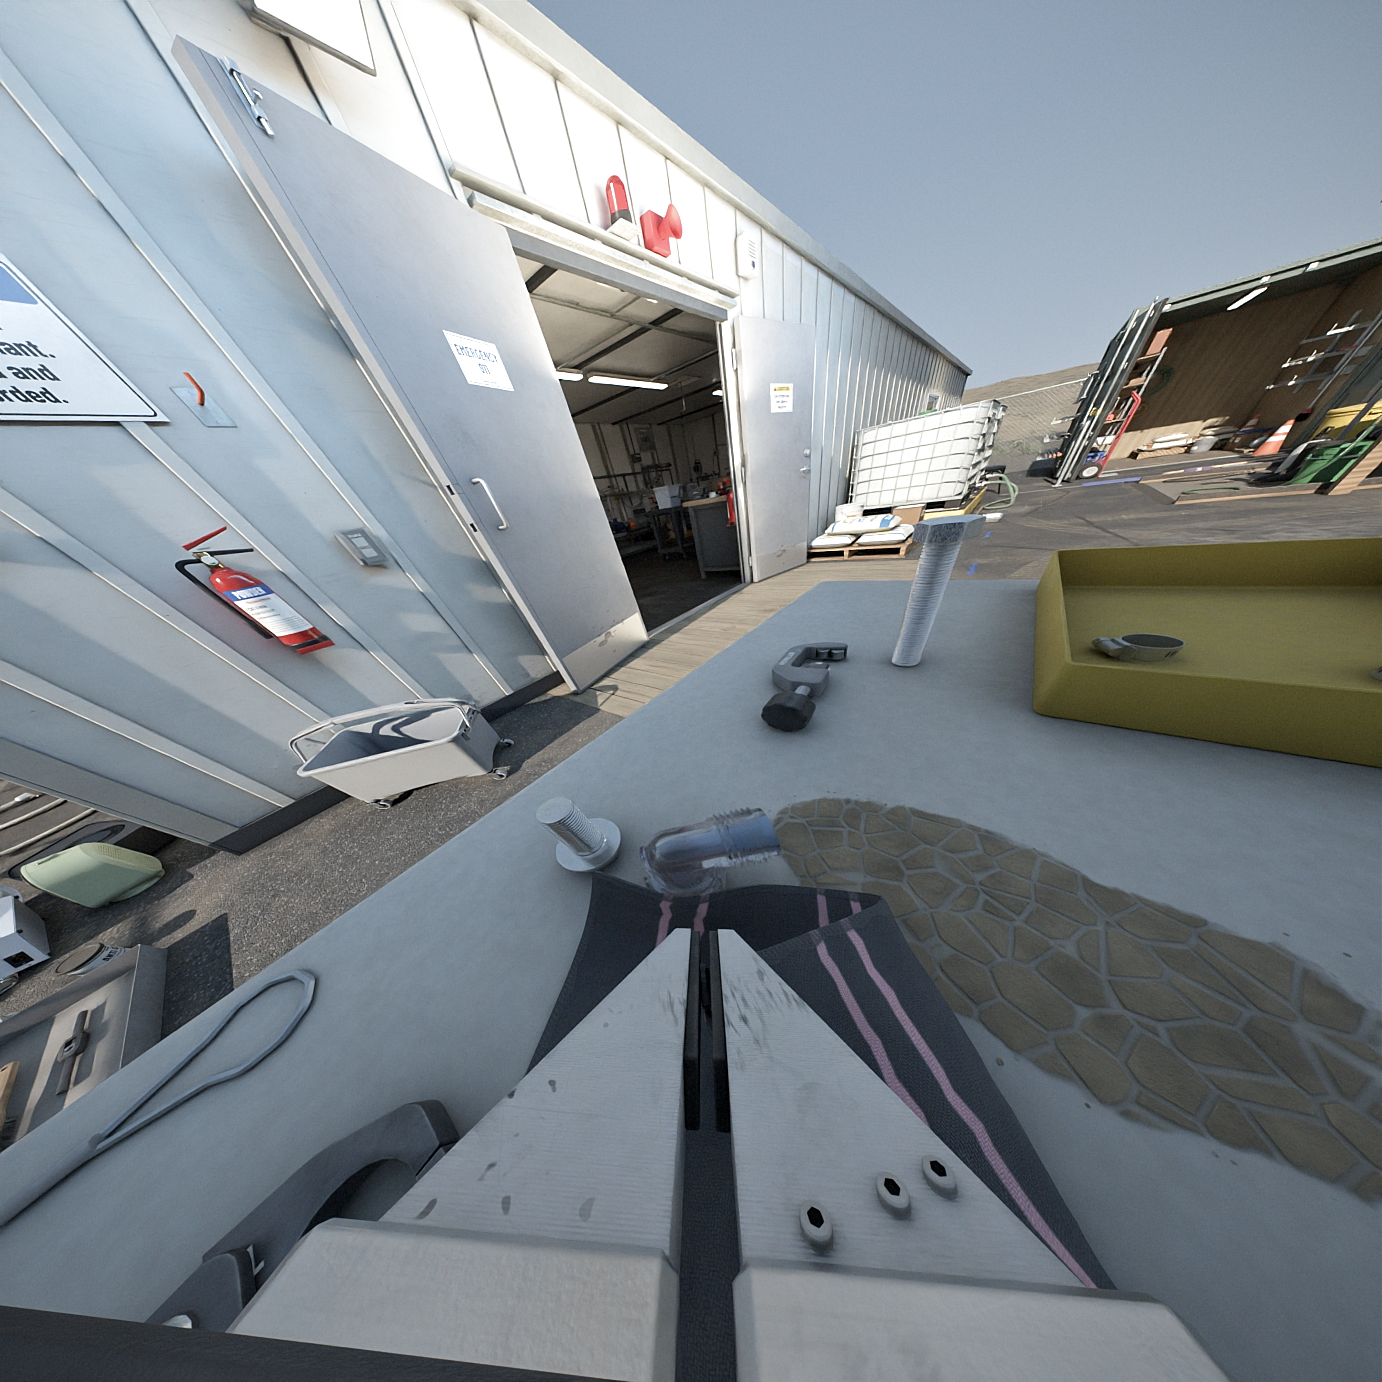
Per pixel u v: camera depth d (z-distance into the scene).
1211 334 5.911
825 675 0.256
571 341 2.821
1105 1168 0.080
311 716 1.203
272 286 0.891
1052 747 0.187
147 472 0.843
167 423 0.843
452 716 1.349
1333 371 4.593
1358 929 0.107
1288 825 0.136
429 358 1.011
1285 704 0.149
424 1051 0.118
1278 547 0.278
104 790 0.932
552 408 1.395
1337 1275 0.067
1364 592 0.264
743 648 0.364
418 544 1.286
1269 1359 0.062
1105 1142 0.083
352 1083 0.114
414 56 0.943
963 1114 0.077
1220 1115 0.083
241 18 0.760
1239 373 6.014
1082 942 0.115
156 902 1.059
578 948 0.134
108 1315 0.084
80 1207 0.100
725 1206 0.082
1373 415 3.516
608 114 1.304
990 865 0.140
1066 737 0.191
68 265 0.709
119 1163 0.106
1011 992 0.107
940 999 0.098
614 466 6.089
